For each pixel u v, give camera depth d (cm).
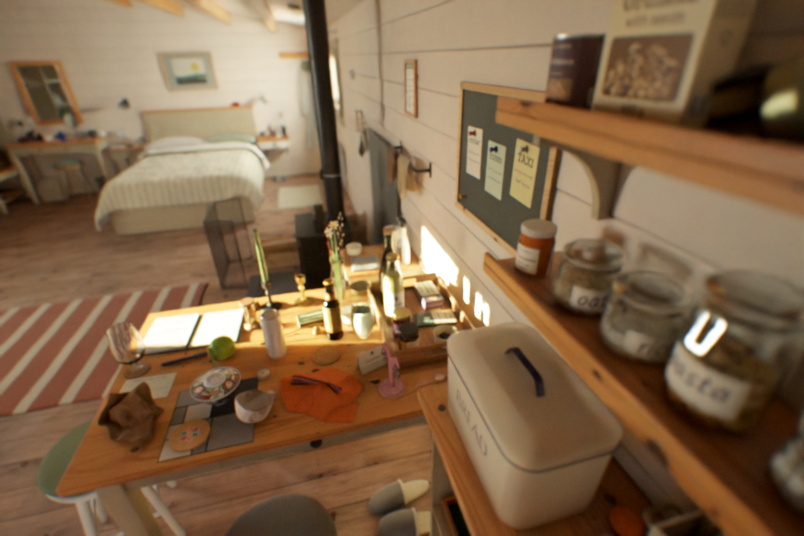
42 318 286.8
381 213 289.2
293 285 320.7
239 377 116.6
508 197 108.0
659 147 38.8
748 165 31.3
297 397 116.3
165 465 98.2
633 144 41.9
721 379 42.0
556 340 60.8
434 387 99.1
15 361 245.9
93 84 510.4
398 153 204.9
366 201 374.4
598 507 72.3
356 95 345.8
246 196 420.0
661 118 49.0
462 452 82.8
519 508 66.0
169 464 98.4
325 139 245.0
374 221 325.7
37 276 344.6
